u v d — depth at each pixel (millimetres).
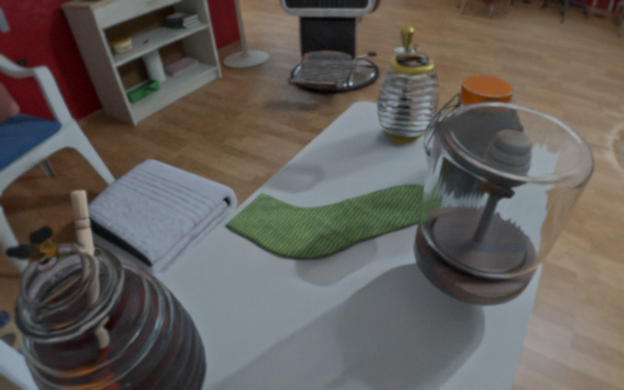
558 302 1134
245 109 2296
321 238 362
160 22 2497
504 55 2738
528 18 3506
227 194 1520
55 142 1372
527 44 2919
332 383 258
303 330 292
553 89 2271
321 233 367
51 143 1356
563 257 1268
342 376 262
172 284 335
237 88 2546
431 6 3917
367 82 2413
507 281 256
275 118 2181
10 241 1284
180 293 326
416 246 293
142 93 2313
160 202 1460
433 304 301
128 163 1926
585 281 1181
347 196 411
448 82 2405
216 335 293
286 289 322
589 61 2625
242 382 263
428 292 310
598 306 1104
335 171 447
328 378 261
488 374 253
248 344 286
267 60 2917
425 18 3563
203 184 1532
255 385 261
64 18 1976
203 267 347
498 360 260
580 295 1143
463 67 2585
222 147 1977
